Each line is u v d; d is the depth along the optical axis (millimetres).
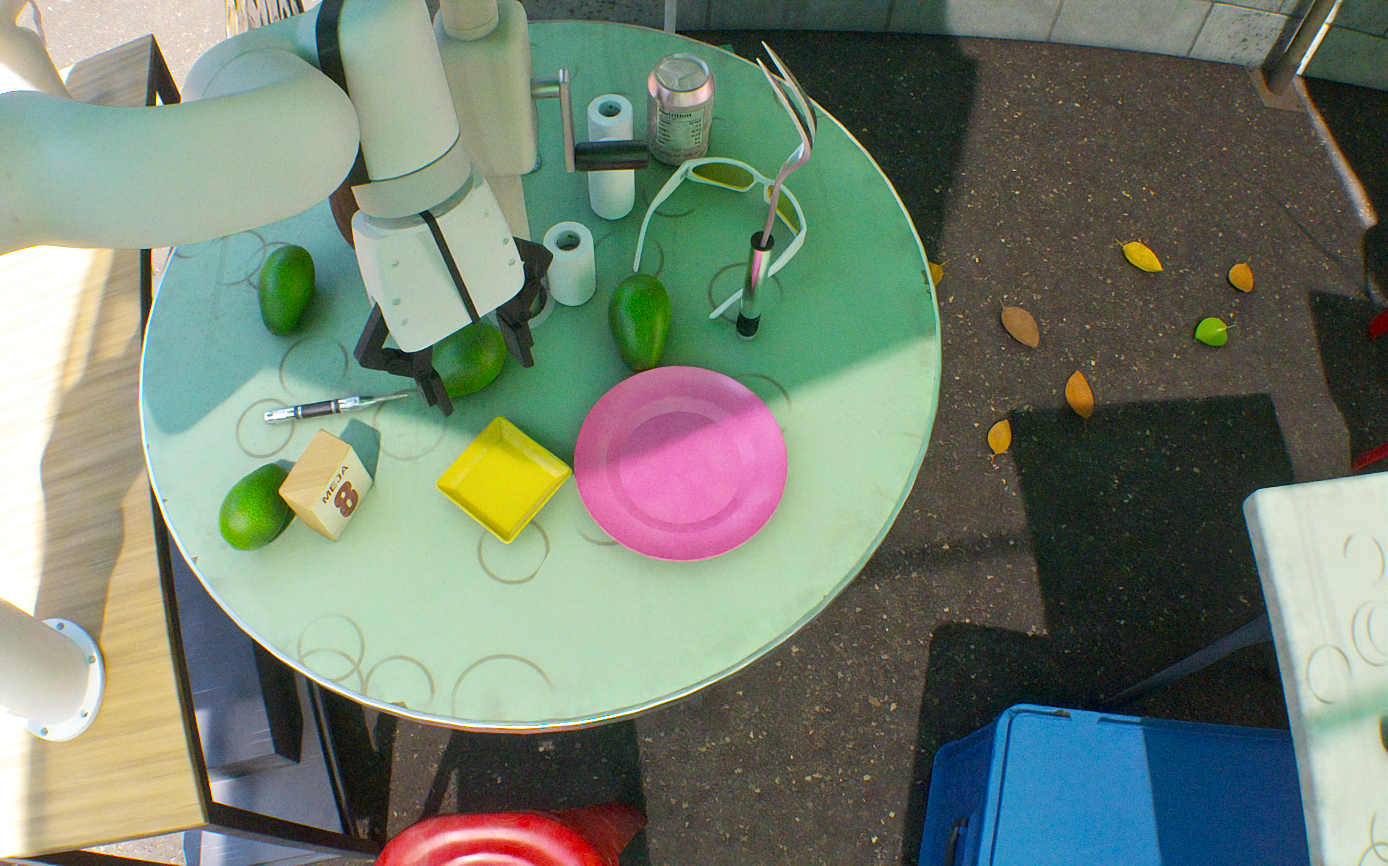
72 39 2146
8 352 977
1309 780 784
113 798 776
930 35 2198
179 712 821
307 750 1304
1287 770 1176
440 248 609
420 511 855
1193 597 1623
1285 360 1857
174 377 900
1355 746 784
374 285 622
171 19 2166
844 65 2131
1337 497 901
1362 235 2037
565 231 899
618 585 836
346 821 1279
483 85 658
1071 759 1186
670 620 825
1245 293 1925
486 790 1440
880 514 875
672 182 983
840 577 848
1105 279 1913
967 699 1536
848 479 888
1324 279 1963
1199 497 1710
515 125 698
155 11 2183
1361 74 2248
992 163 2028
